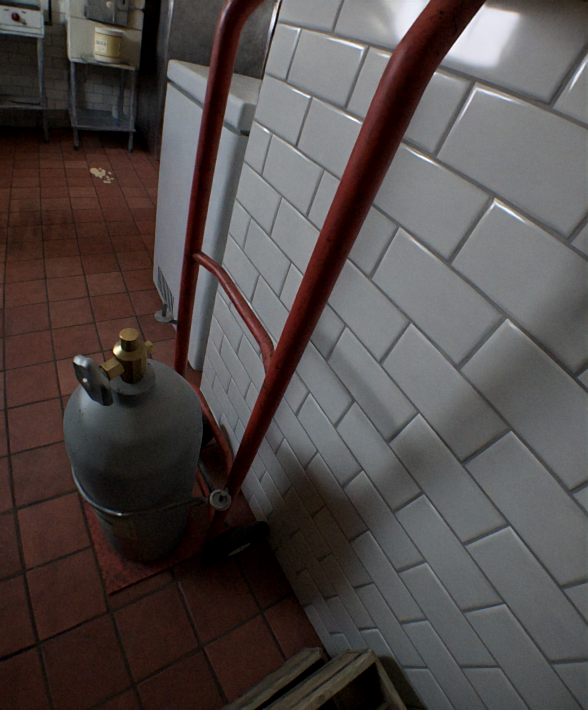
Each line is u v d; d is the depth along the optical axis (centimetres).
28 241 139.6
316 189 46.0
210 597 73.7
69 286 128.5
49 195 170.6
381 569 49.7
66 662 56.3
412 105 16.4
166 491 46.8
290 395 62.0
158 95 210.8
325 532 61.2
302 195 48.5
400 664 50.0
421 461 39.8
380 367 42.9
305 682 49.9
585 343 23.8
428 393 37.3
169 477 44.4
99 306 126.3
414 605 44.9
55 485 79.2
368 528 50.8
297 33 41.9
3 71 197.0
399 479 43.4
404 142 33.4
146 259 155.7
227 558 78.5
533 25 21.2
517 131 24.4
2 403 88.4
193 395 49.2
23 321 109.9
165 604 69.8
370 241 40.0
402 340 39.0
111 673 57.6
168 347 123.2
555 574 27.9
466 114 27.4
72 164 204.7
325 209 45.1
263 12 195.3
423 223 33.7
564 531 26.9
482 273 29.7
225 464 55.5
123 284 139.0
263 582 79.6
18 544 67.5
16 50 192.6
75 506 77.8
